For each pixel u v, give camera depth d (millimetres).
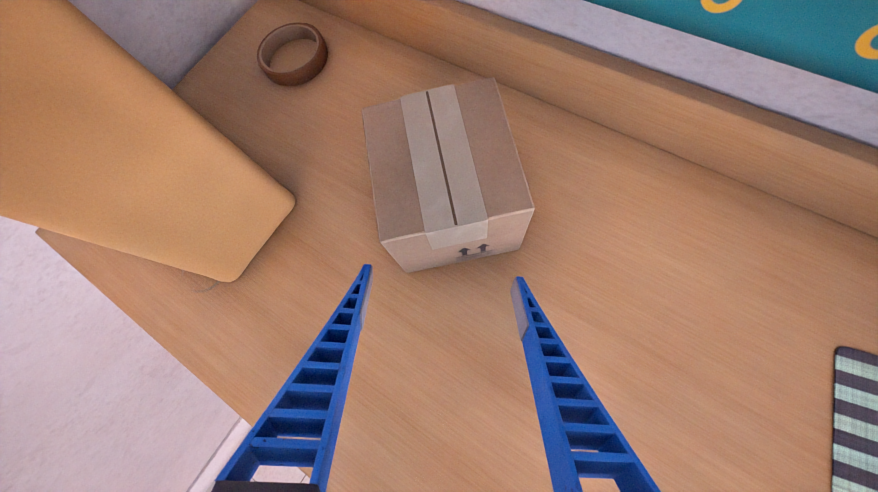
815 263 309
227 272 348
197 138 257
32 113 180
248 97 448
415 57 437
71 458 647
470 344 321
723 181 342
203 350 348
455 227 252
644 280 321
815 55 108
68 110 191
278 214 371
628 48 311
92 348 576
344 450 305
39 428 566
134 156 229
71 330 533
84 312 536
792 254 314
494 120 276
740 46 117
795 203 325
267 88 449
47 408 561
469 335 323
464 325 327
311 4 484
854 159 265
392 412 310
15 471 568
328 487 297
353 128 413
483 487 284
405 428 305
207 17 481
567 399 141
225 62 472
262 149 419
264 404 325
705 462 273
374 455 301
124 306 373
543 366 152
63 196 207
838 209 306
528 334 172
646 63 313
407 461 296
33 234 436
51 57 176
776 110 286
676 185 346
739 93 291
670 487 270
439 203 258
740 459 271
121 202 236
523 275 335
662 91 304
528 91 394
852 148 267
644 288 319
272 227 373
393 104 292
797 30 105
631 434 284
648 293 317
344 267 359
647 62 312
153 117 227
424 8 375
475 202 255
